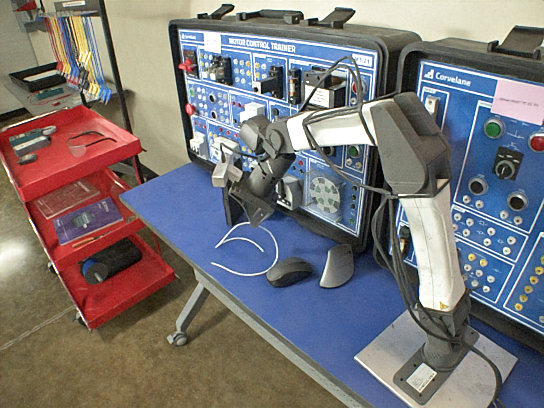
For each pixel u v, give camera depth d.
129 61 2.164
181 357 1.449
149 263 1.743
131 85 2.289
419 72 0.565
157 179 1.205
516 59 0.434
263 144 0.657
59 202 1.583
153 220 1.009
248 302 0.751
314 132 0.571
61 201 1.590
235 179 0.733
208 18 0.928
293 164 0.903
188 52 1.018
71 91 2.328
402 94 0.481
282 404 1.265
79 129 1.533
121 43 2.147
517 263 0.569
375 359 0.611
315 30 0.658
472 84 0.509
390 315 0.702
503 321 0.634
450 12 0.774
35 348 1.471
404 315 0.687
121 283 1.631
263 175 0.704
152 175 2.659
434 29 0.820
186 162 2.143
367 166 0.735
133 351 1.472
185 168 1.261
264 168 0.697
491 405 0.526
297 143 0.600
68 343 1.499
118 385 1.334
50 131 1.486
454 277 0.502
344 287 0.774
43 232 1.407
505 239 0.570
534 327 0.588
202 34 0.944
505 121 0.495
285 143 0.622
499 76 0.474
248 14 0.855
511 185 0.527
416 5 0.825
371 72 0.633
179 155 2.174
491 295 0.632
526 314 0.590
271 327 0.696
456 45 0.540
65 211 1.534
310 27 0.667
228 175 0.727
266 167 0.694
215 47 0.925
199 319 1.618
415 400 0.536
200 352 1.469
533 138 0.466
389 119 0.436
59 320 1.608
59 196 1.629
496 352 0.596
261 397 1.292
